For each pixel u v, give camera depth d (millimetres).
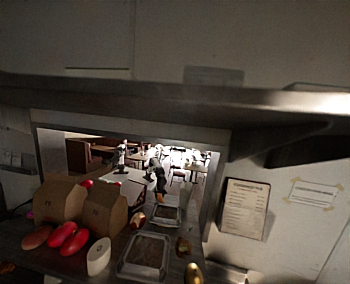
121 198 482
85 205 461
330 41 322
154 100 148
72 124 511
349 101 113
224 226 436
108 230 426
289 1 319
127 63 421
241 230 427
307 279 479
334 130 195
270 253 482
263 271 505
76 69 256
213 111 167
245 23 344
